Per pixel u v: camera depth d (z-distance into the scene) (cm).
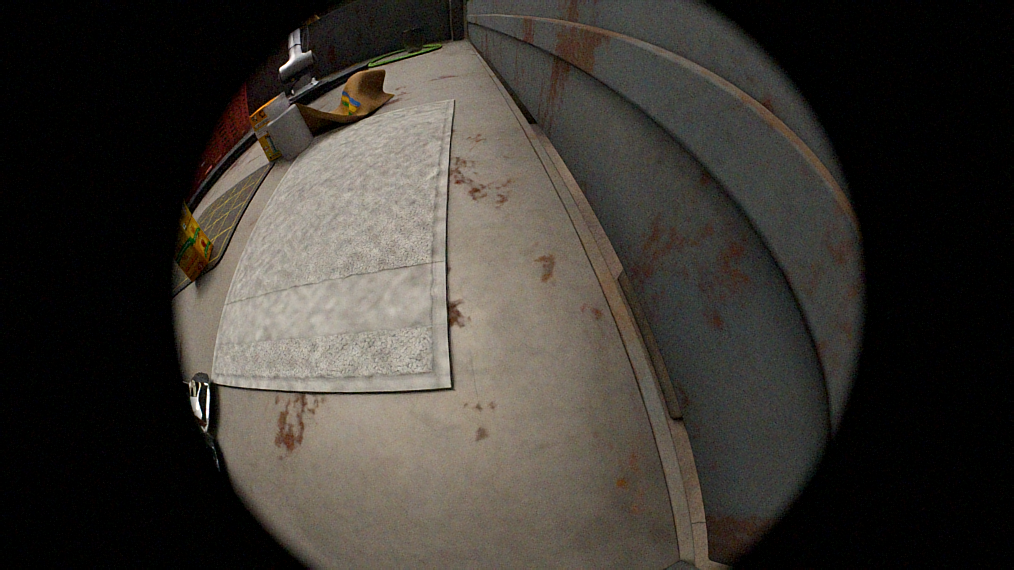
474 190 20.0
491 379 13.0
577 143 17.7
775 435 5.3
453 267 16.3
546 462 11.0
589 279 16.1
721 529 6.6
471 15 51.6
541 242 17.4
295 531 6.9
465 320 14.6
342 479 9.7
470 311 14.9
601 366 13.4
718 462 8.2
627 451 11.2
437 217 18.0
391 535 8.5
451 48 62.1
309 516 7.9
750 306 6.8
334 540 7.5
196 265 14.7
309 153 25.3
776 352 5.7
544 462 11.0
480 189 20.1
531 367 13.4
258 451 9.2
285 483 8.6
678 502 9.5
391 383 12.3
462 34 74.4
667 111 7.8
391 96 34.1
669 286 11.5
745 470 6.4
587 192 18.3
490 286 15.7
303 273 15.5
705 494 8.6
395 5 53.4
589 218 126.9
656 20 5.8
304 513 7.9
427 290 15.0
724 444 8.0
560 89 17.4
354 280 15.3
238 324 13.1
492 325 14.5
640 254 13.6
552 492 10.2
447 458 11.0
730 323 7.9
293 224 18.2
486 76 37.9
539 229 18.0
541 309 15.0
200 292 14.8
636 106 9.6
